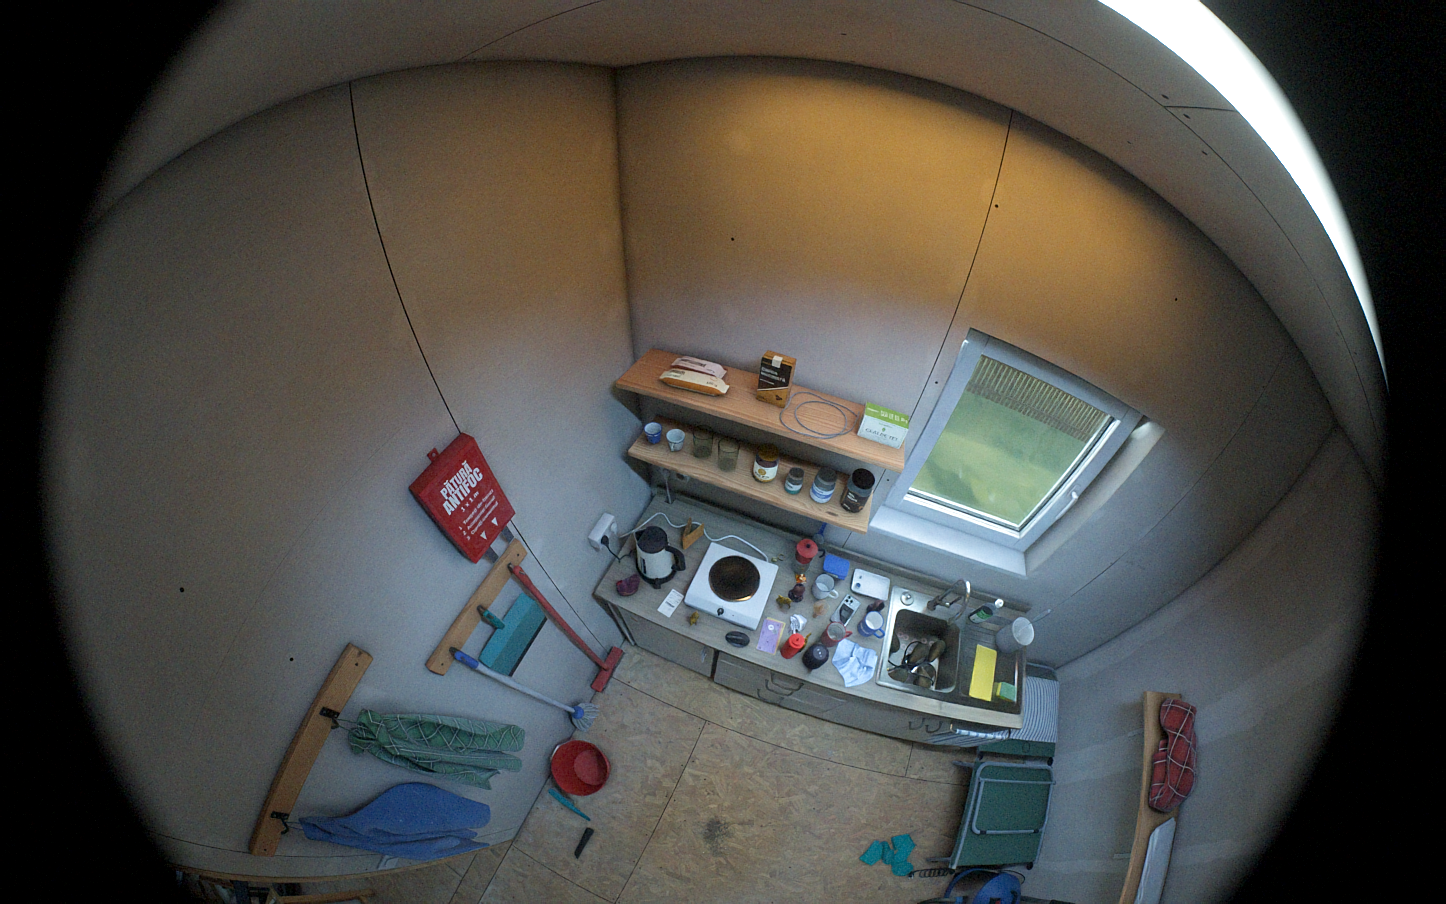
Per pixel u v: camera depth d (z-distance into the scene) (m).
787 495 1.233
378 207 0.355
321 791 0.329
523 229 0.664
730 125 0.680
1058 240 0.536
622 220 0.961
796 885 1.164
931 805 1.400
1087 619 1.240
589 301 0.979
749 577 1.456
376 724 0.480
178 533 0.150
